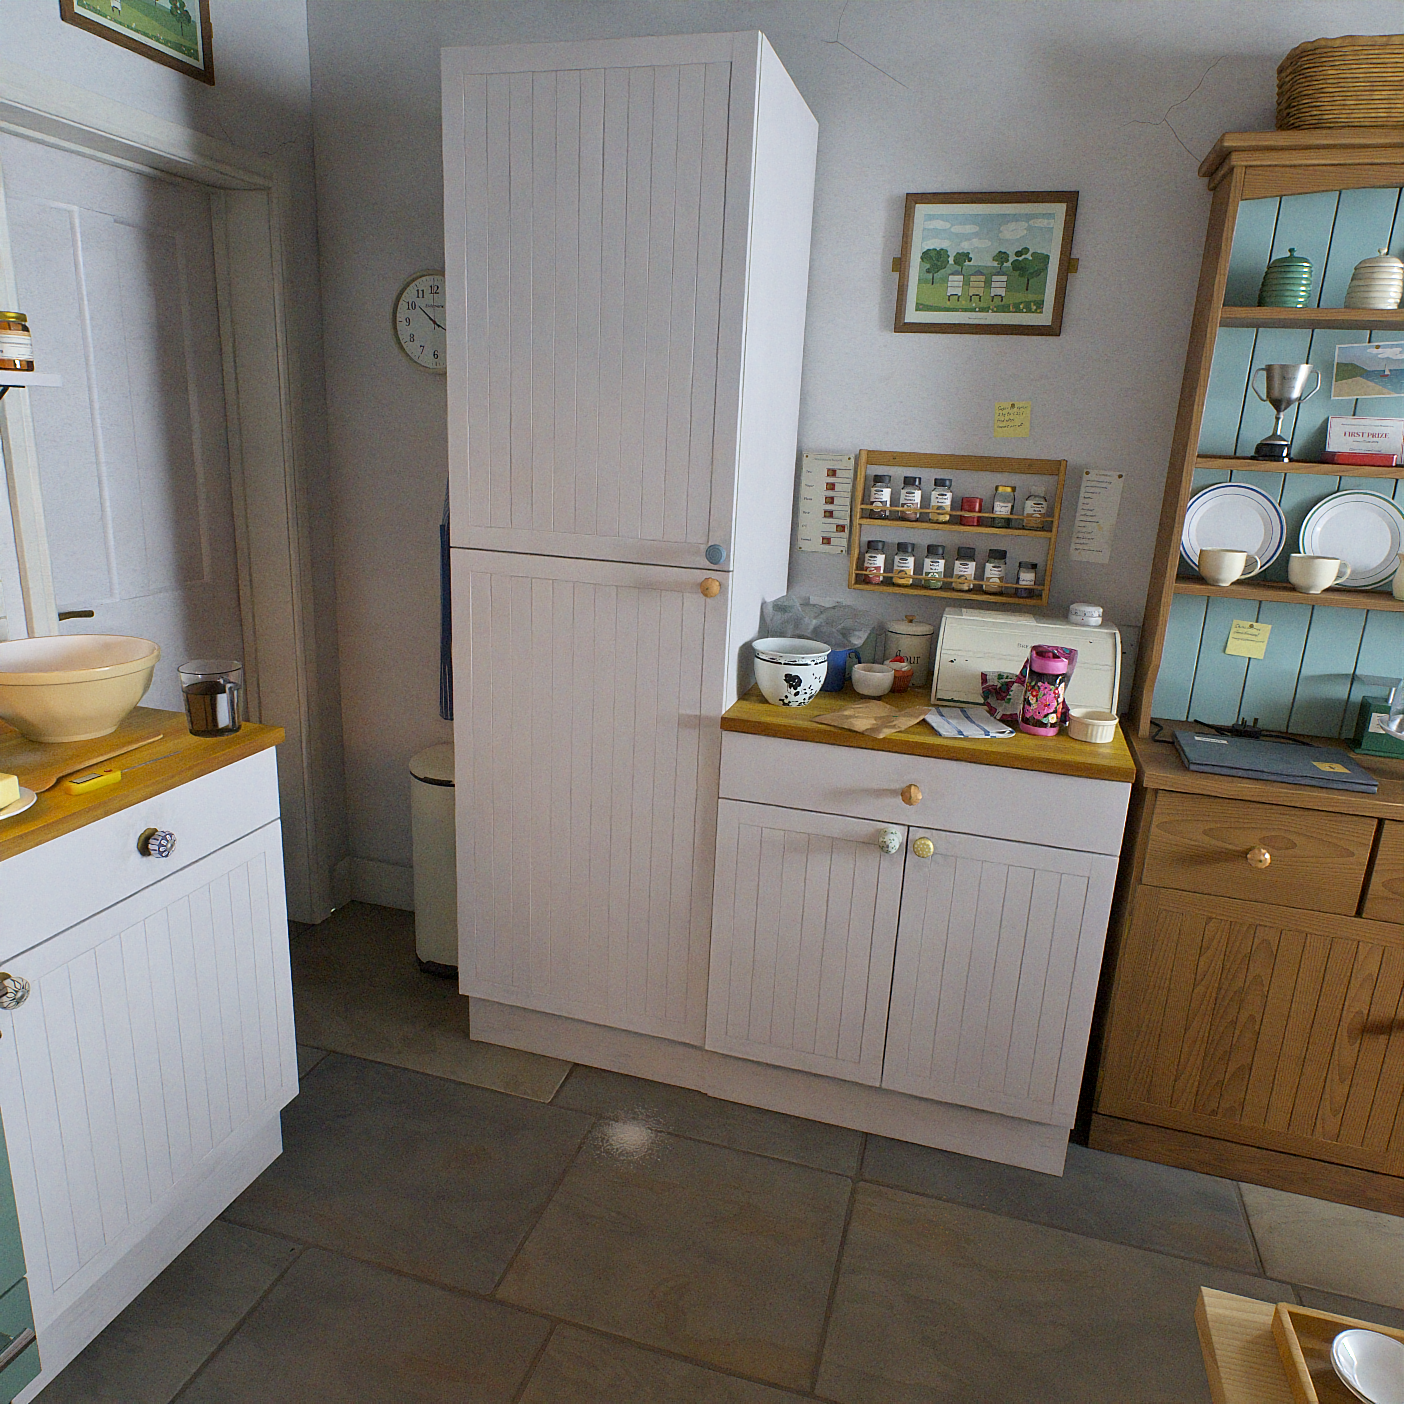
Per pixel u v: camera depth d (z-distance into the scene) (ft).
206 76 7.188
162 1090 5.349
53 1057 4.654
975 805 6.180
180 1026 5.415
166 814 5.141
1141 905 6.549
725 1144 6.971
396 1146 6.798
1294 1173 6.717
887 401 7.605
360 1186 6.435
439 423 8.681
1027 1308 5.770
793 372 7.384
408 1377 5.184
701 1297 5.740
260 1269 5.786
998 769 6.087
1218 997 6.554
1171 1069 6.758
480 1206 6.320
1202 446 7.021
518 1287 5.749
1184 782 6.243
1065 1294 5.876
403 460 8.864
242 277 8.183
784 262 6.704
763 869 6.691
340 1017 8.197
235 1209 6.204
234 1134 5.942
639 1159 6.785
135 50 6.618
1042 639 6.868
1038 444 7.381
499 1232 6.127
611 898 7.116
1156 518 7.279
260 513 8.677
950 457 7.529
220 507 8.571
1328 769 6.254
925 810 6.278
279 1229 6.073
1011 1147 6.851
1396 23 6.234
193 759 5.253
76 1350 5.201
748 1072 7.298
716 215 5.810
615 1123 7.120
